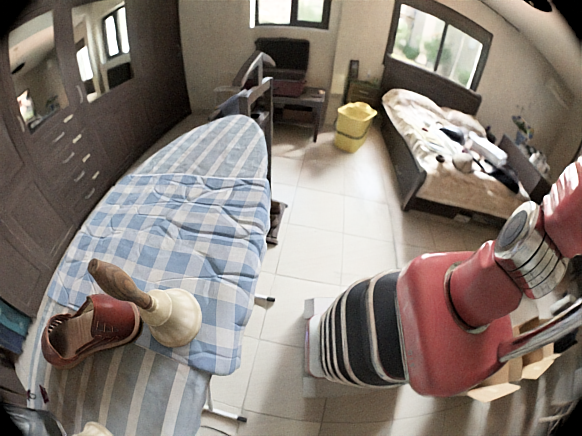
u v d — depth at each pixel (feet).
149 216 1.092
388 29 6.182
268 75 6.808
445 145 5.078
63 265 0.776
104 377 0.496
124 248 0.937
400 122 6.296
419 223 5.147
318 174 6.122
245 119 1.939
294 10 5.105
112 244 0.942
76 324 0.570
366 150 7.314
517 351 0.574
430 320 0.986
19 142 1.507
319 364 2.321
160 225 1.057
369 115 6.894
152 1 3.373
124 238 0.976
